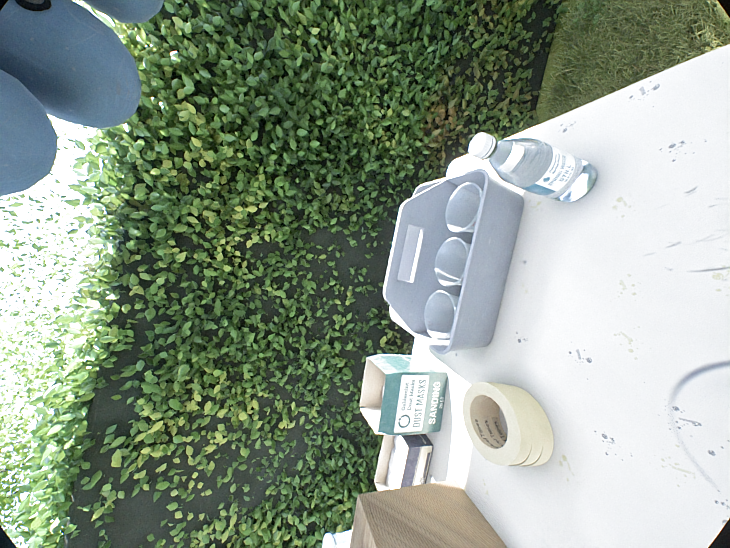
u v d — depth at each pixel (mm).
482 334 519
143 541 943
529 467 438
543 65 1343
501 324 523
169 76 813
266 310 1002
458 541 445
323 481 1151
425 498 510
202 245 908
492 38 1189
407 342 1233
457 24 1127
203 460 970
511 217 505
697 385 297
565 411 401
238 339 929
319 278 1060
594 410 371
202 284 888
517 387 470
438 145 1139
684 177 329
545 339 442
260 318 998
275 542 1077
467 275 471
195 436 945
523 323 481
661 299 329
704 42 844
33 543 801
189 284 902
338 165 1023
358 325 1109
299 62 875
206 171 852
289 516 1065
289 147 972
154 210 803
